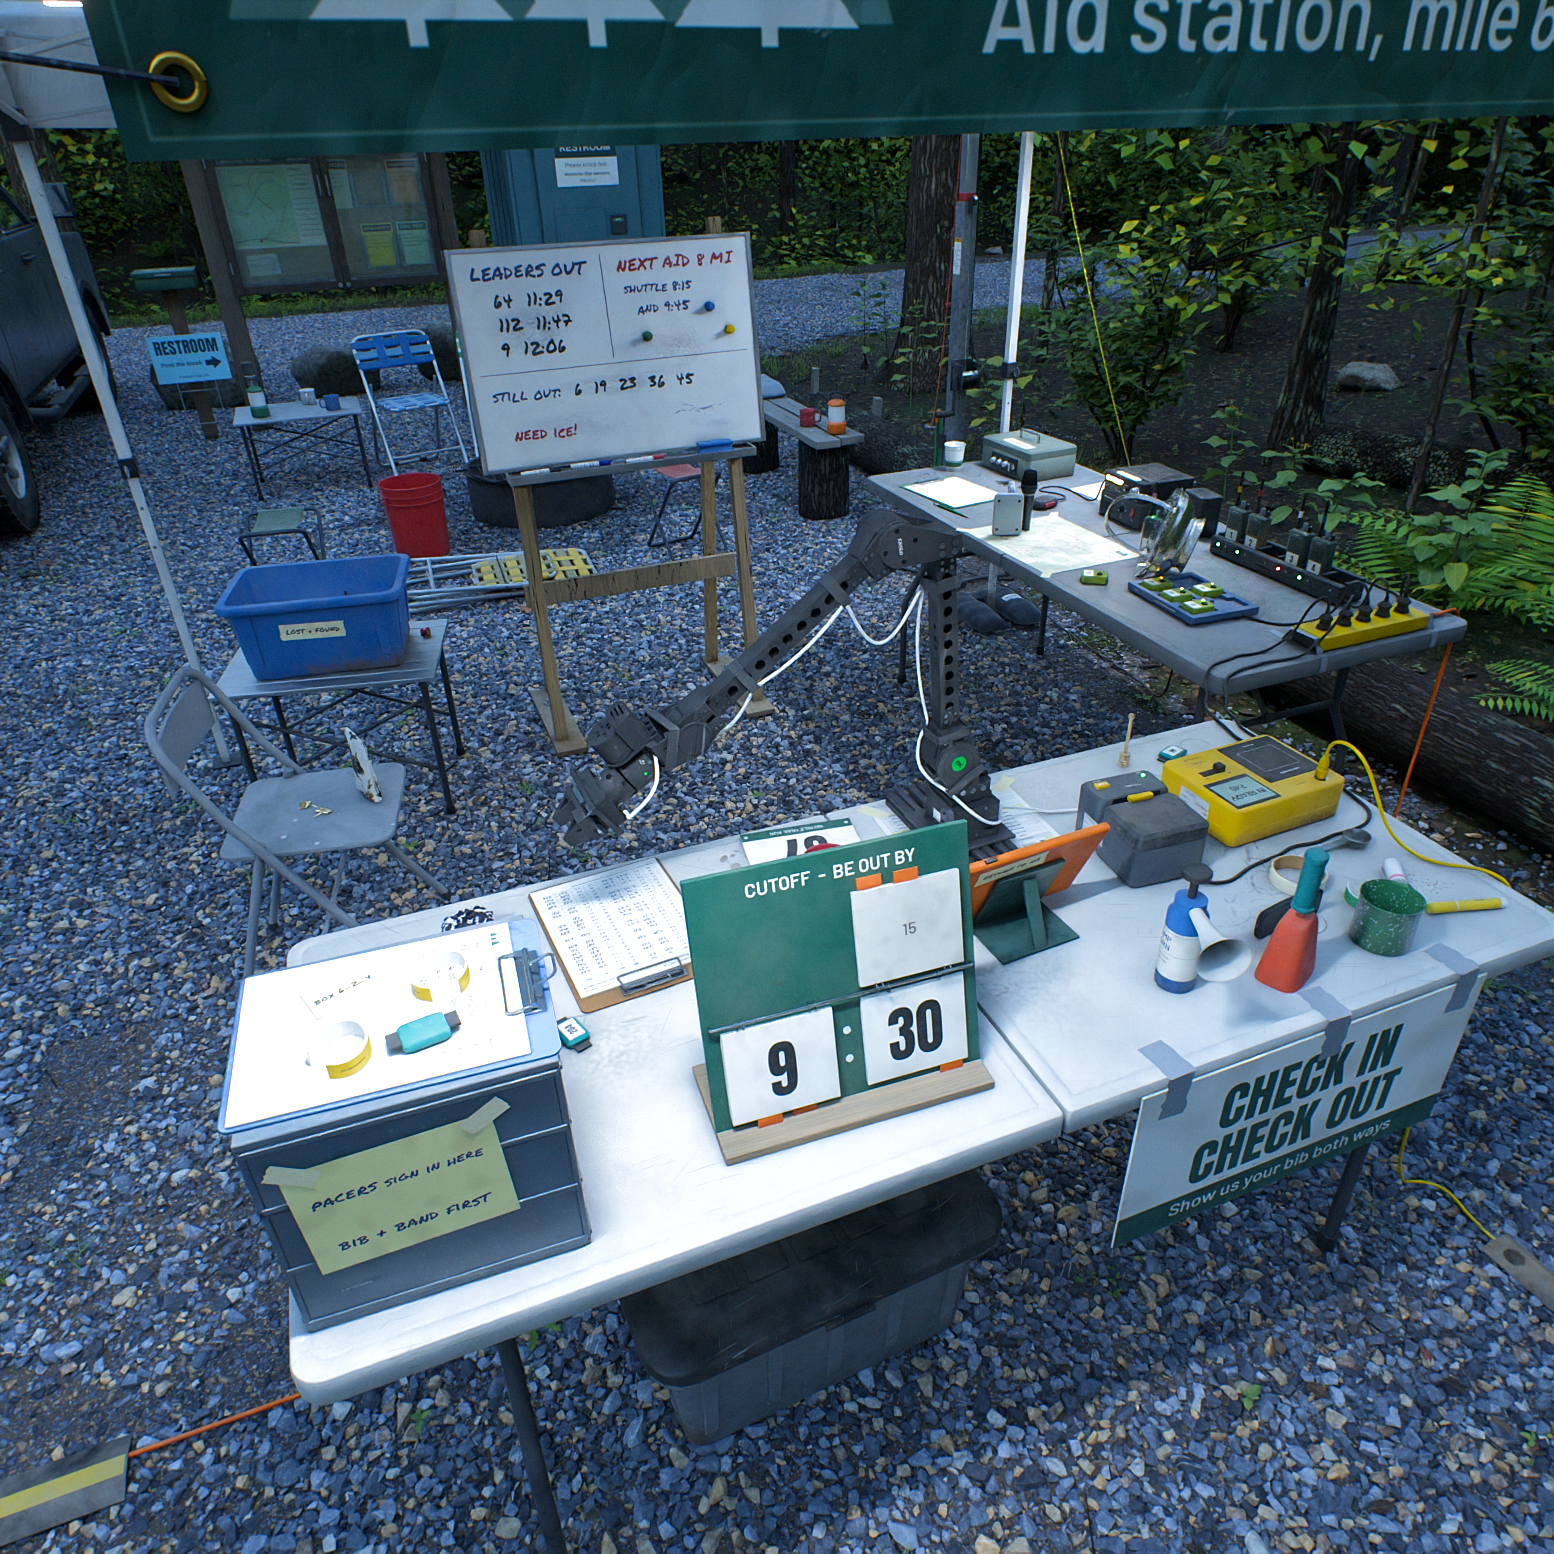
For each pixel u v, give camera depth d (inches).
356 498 252.35
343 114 19.95
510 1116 42.46
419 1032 42.36
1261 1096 59.20
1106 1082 54.95
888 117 23.83
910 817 73.75
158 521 239.87
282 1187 40.16
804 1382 68.81
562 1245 46.95
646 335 130.91
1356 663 99.27
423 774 141.74
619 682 164.04
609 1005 60.52
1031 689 158.36
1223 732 85.76
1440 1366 71.41
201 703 99.59
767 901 49.64
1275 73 26.50
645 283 129.69
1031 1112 53.36
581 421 132.51
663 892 69.17
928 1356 72.82
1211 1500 64.91
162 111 19.13
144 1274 79.62
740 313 134.93
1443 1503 64.36
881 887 50.91
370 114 20.08
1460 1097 91.09
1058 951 63.65
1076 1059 56.29
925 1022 53.90
